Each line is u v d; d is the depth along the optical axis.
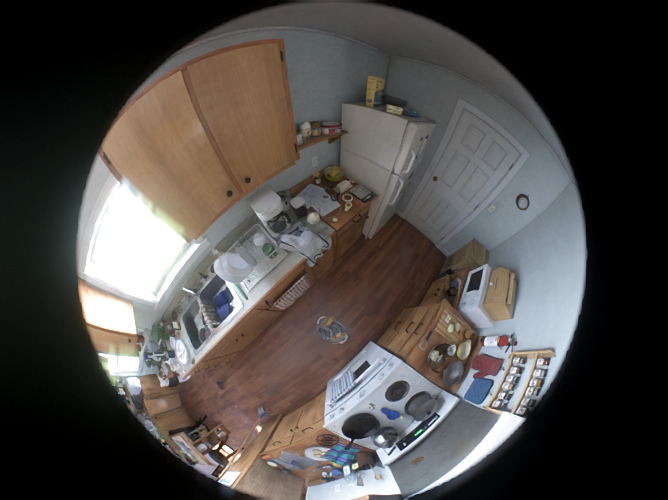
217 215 0.564
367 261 1.970
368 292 1.794
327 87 0.597
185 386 0.895
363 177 1.271
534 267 0.343
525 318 0.280
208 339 0.726
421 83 0.522
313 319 1.660
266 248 0.911
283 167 0.687
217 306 0.986
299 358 1.446
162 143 0.138
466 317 0.819
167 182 0.249
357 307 1.718
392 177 1.035
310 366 1.405
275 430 0.684
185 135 0.197
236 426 0.764
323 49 0.256
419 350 0.725
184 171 0.289
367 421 0.493
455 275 1.307
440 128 0.831
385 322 1.625
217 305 0.986
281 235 0.995
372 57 0.393
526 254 0.486
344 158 1.242
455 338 0.708
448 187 1.282
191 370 0.566
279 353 1.462
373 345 1.287
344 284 1.842
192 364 0.596
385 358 0.882
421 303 1.598
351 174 1.353
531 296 0.297
